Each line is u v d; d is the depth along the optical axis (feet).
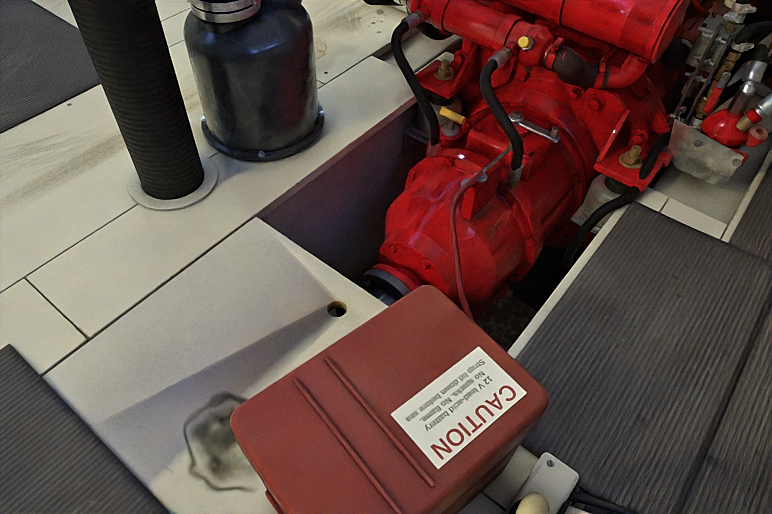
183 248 2.803
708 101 3.074
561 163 3.426
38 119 3.398
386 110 3.569
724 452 2.229
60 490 2.051
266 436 1.588
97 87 3.620
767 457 2.221
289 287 2.677
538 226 3.205
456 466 1.552
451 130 3.438
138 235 2.846
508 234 3.130
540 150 3.190
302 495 1.490
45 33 3.987
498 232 3.086
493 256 3.068
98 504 2.026
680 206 3.115
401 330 1.824
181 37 4.030
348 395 1.675
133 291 2.629
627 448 2.212
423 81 3.628
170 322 2.532
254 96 2.919
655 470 2.162
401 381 1.709
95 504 2.026
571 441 2.231
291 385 1.689
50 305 2.564
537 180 3.291
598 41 3.447
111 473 2.097
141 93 2.500
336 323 2.560
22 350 2.415
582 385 2.391
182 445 2.184
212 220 2.927
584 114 3.355
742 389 2.407
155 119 2.618
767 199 3.160
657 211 3.068
